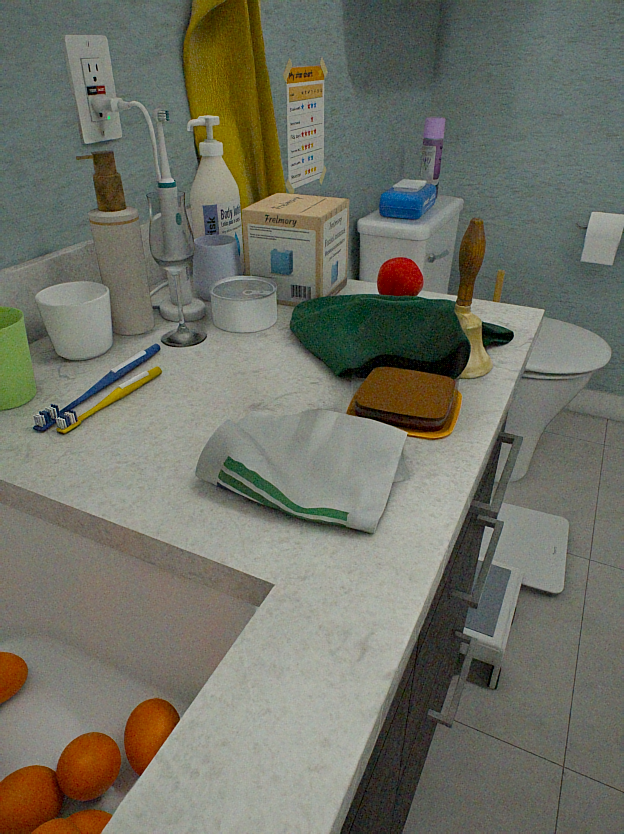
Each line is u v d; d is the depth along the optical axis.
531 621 1.424
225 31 0.901
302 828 0.277
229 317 0.741
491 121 1.902
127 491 0.486
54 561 0.520
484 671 1.311
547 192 1.930
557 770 1.132
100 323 0.672
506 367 0.670
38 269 0.709
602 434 2.103
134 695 0.512
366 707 0.327
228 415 0.585
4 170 0.660
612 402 2.153
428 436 0.545
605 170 1.831
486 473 0.804
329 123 1.338
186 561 0.436
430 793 1.098
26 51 0.651
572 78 1.756
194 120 0.792
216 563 0.420
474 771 1.131
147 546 0.449
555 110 1.813
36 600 0.548
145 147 0.845
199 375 0.655
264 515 0.461
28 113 0.670
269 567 0.415
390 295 0.780
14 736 0.482
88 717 0.495
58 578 0.526
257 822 0.279
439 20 1.832
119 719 0.494
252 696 0.333
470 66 1.855
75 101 0.718
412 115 1.821
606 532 1.682
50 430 0.563
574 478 1.891
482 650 1.229
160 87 0.844
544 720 1.215
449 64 1.877
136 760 0.436
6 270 0.680
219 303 0.738
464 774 1.126
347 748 0.308
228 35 0.903
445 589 0.674
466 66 1.859
